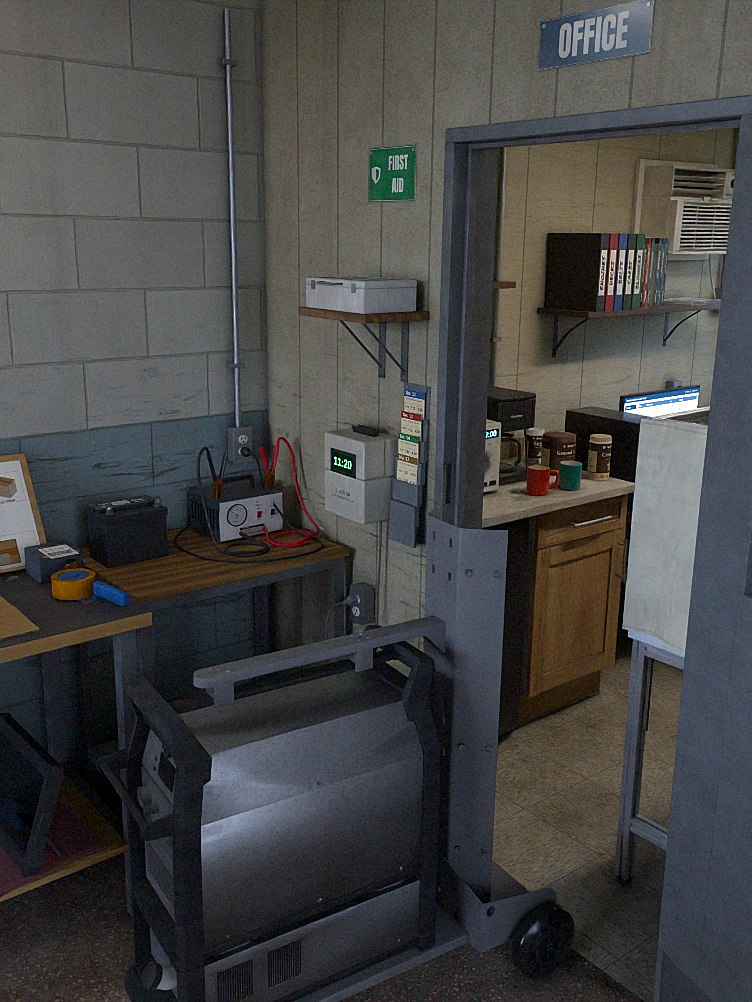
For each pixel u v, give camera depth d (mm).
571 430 4074
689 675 2072
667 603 2529
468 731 2395
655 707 3901
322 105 2849
